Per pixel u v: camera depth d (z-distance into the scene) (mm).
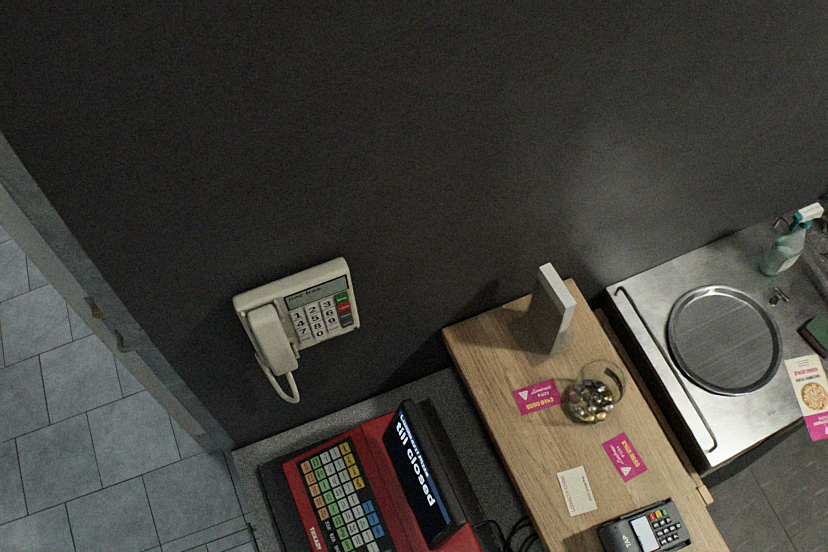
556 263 1519
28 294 2937
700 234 1730
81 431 2614
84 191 820
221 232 992
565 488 1350
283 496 1475
